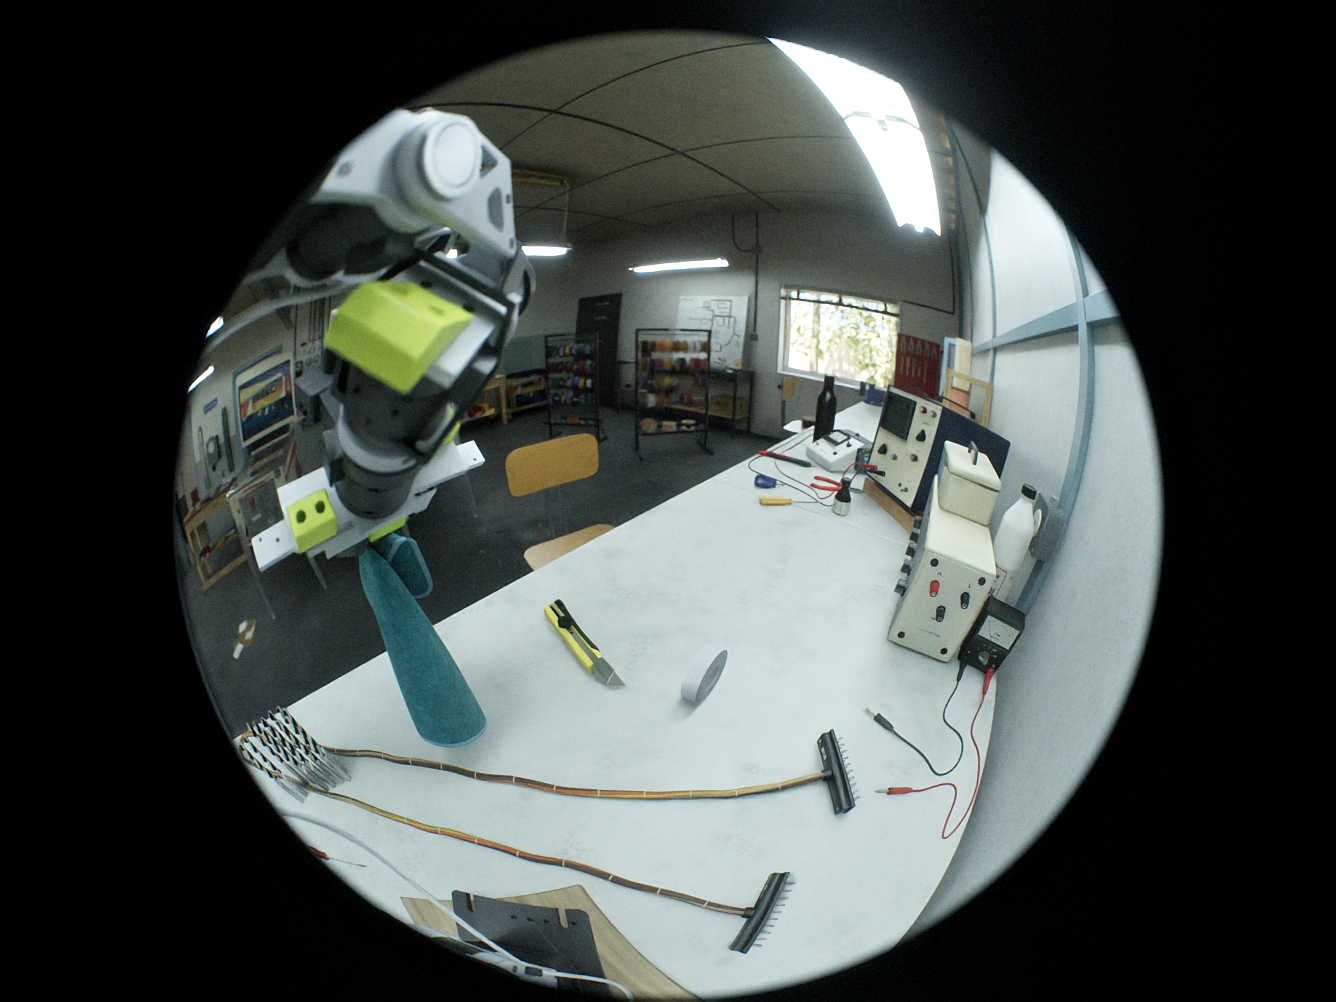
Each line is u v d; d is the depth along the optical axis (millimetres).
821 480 1023
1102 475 199
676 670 463
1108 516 175
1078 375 257
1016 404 706
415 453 133
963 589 377
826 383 1156
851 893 157
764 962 92
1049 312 334
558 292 5490
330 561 1987
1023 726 233
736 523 802
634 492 3067
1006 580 391
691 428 3893
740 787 310
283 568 1785
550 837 243
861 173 1597
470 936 80
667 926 153
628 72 638
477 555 2226
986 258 898
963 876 101
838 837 232
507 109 810
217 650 707
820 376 3995
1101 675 106
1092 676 124
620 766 334
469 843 210
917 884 131
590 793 293
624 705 411
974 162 388
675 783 317
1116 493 156
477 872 178
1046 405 444
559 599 553
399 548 269
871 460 905
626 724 386
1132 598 88
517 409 5399
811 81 532
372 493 149
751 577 640
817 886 179
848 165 1532
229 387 1496
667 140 1608
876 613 544
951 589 390
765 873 208
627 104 1030
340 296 2639
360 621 1548
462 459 234
